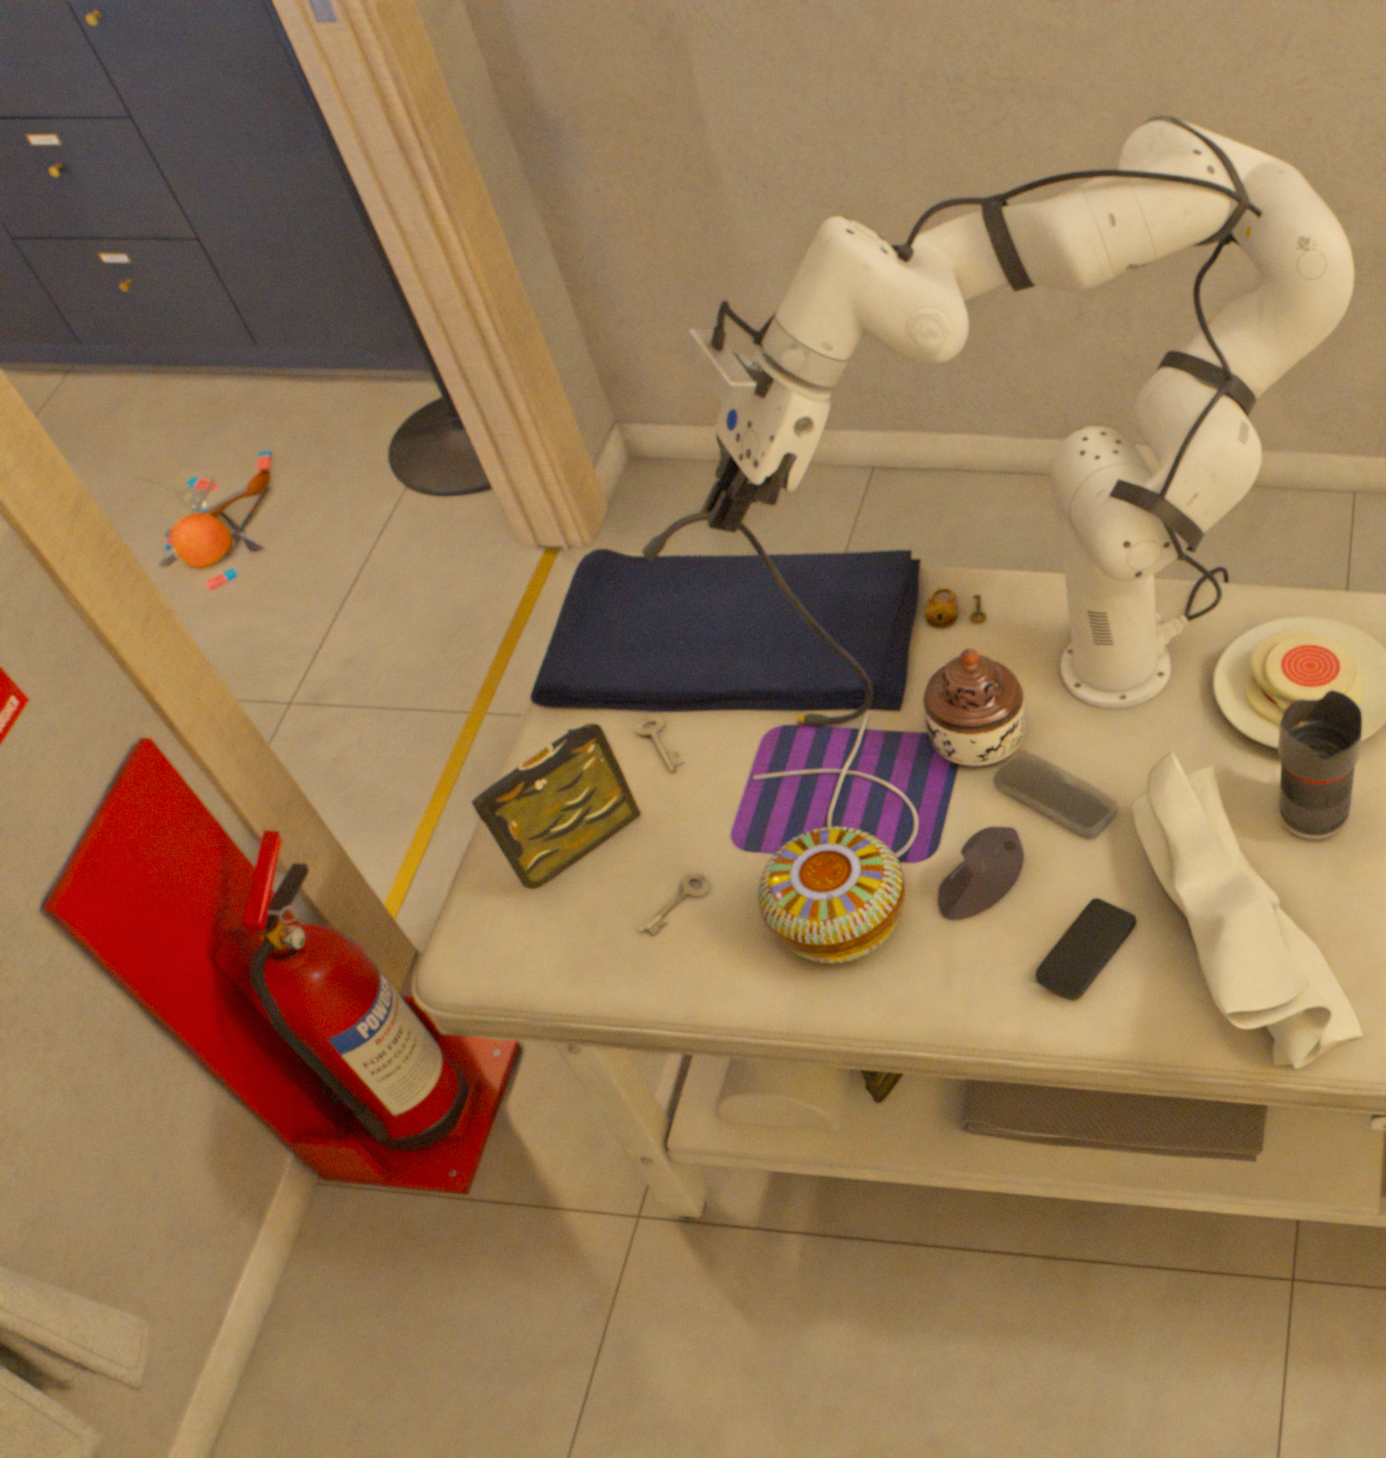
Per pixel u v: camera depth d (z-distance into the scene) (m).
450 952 1.683
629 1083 1.914
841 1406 2.072
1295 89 2.308
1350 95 2.306
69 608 1.693
